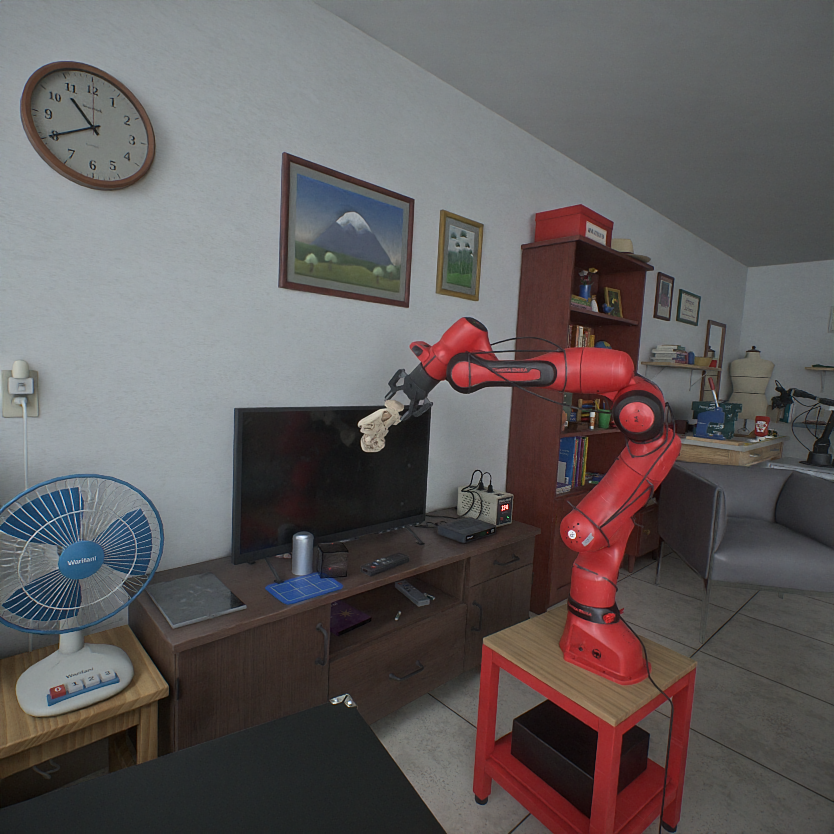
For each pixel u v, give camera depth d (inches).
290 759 28.36
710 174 111.32
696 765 61.52
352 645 57.66
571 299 96.06
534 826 52.06
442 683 68.10
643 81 77.93
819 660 86.79
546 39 69.36
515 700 71.94
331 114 67.81
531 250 96.74
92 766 55.71
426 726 65.77
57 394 50.39
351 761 28.45
